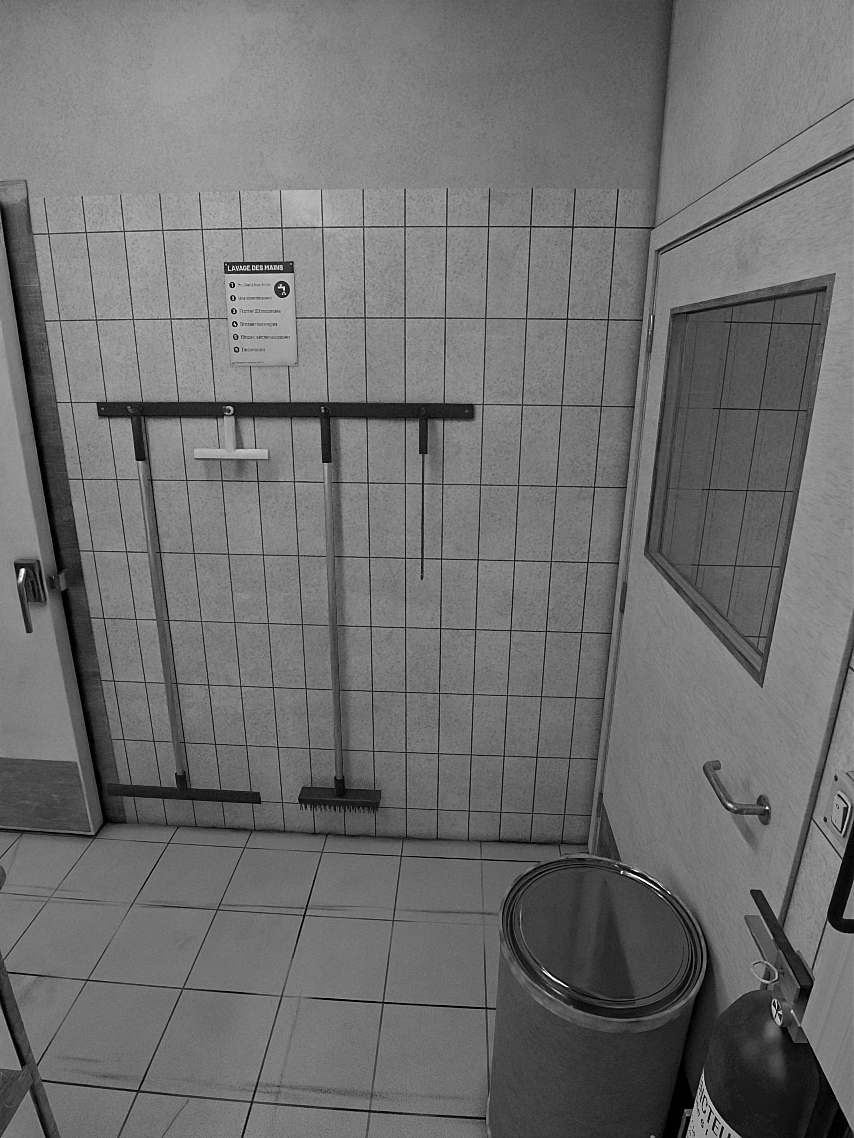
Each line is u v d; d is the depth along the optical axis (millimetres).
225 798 2423
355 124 1784
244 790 2502
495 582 2181
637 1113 1249
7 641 2246
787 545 1050
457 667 2286
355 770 2443
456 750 2391
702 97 1444
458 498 2099
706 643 1393
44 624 2216
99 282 1953
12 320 1960
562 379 1967
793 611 1029
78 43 1753
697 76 1474
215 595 2253
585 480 2058
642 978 1230
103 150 1837
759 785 1126
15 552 2139
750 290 1204
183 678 2363
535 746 2367
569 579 2163
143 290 1953
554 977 1234
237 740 2432
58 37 1750
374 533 2152
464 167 1803
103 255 1928
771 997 837
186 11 1717
